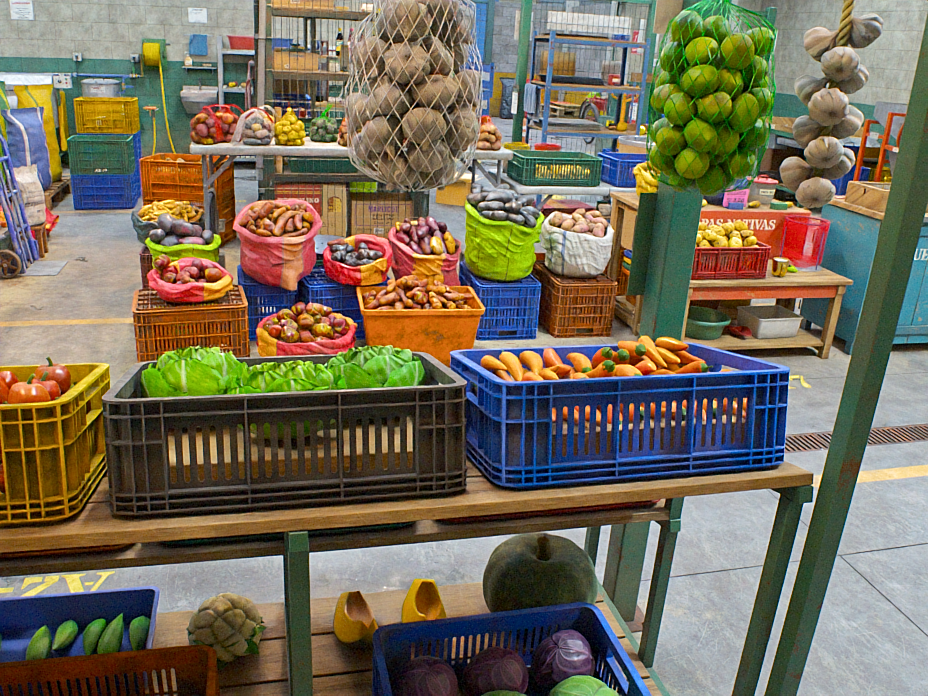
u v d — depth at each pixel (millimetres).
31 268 5217
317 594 2325
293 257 3987
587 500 1220
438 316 3867
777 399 1313
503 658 1694
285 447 1141
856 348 1237
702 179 1104
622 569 2196
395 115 971
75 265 5358
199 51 9178
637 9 10286
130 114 7281
